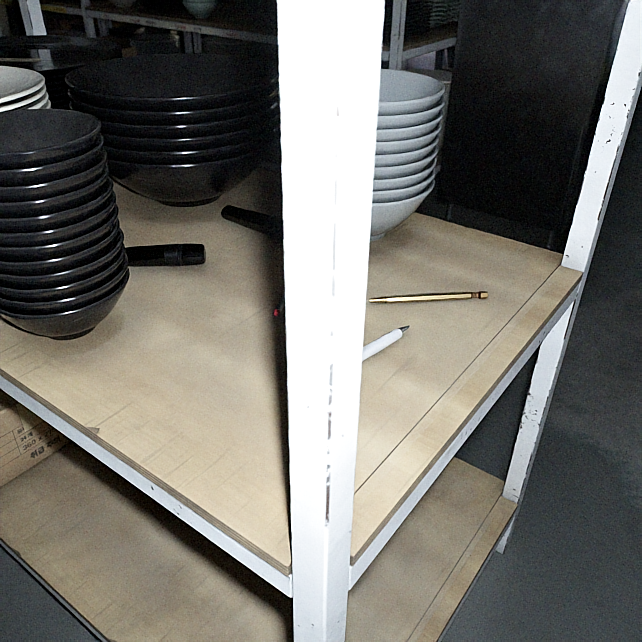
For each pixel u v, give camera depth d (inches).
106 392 22.44
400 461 19.75
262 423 21.16
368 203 10.87
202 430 20.84
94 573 35.55
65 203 20.95
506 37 72.89
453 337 25.63
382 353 24.63
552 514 46.23
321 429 12.97
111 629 32.78
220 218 35.46
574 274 30.29
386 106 27.00
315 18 8.74
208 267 30.50
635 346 64.59
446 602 34.27
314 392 12.56
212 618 33.35
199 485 18.83
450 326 26.31
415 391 22.67
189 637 32.46
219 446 20.22
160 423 21.11
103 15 102.46
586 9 66.68
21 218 20.41
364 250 11.35
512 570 42.21
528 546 43.84
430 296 27.82
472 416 22.19
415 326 26.29
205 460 19.69
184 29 92.96
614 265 79.73
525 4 70.09
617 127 26.80
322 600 16.29
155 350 24.64
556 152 75.26
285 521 17.74
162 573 35.60
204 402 22.04
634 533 44.87
